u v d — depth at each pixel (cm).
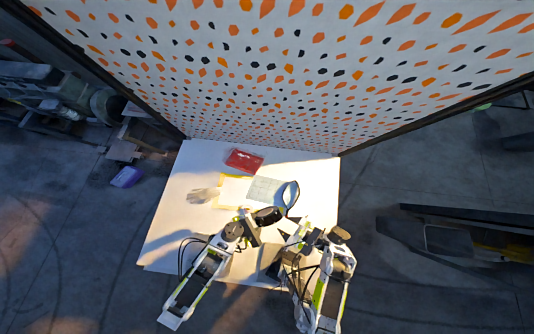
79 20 32.7
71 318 143.8
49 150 193.2
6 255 159.0
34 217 169.9
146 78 49.3
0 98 147.1
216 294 149.4
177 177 100.6
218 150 106.2
